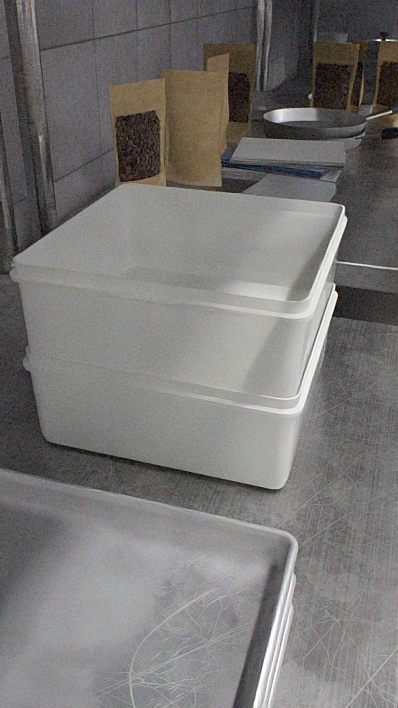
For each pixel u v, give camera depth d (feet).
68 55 3.557
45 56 3.343
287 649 1.303
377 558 1.506
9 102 3.111
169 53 4.955
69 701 1.031
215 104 3.565
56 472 1.748
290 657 1.288
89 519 1.353
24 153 2.942
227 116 4.336
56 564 1.265
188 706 1.026
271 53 8.237
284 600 1.107
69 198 3.825
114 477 1.734
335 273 2.878
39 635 1.131
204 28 5.633
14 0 2.623
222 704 1.029
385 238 3.097
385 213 3.411
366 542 1.547
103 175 4.209
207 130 3.622
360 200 3.597
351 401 2.049
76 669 1.078
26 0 2.635
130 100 3.195
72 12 3.525
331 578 1.455
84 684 1.055
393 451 1.839
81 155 3.881
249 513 1.625
